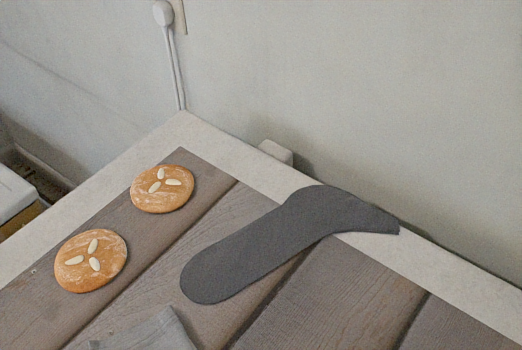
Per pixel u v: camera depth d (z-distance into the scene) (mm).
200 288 630
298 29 710
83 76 1225
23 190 1413
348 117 751
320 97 763
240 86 868
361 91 706
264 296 626
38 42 1265
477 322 599
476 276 640
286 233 681
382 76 668
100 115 1301
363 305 615
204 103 969
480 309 611
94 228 700
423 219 784
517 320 602
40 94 1468
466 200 708
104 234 673
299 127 836
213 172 763
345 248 669
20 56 1388
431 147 689
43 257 672
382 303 617
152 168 752
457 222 744
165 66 976
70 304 626
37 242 689
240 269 646
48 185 1895
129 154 793
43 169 1864
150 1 883
